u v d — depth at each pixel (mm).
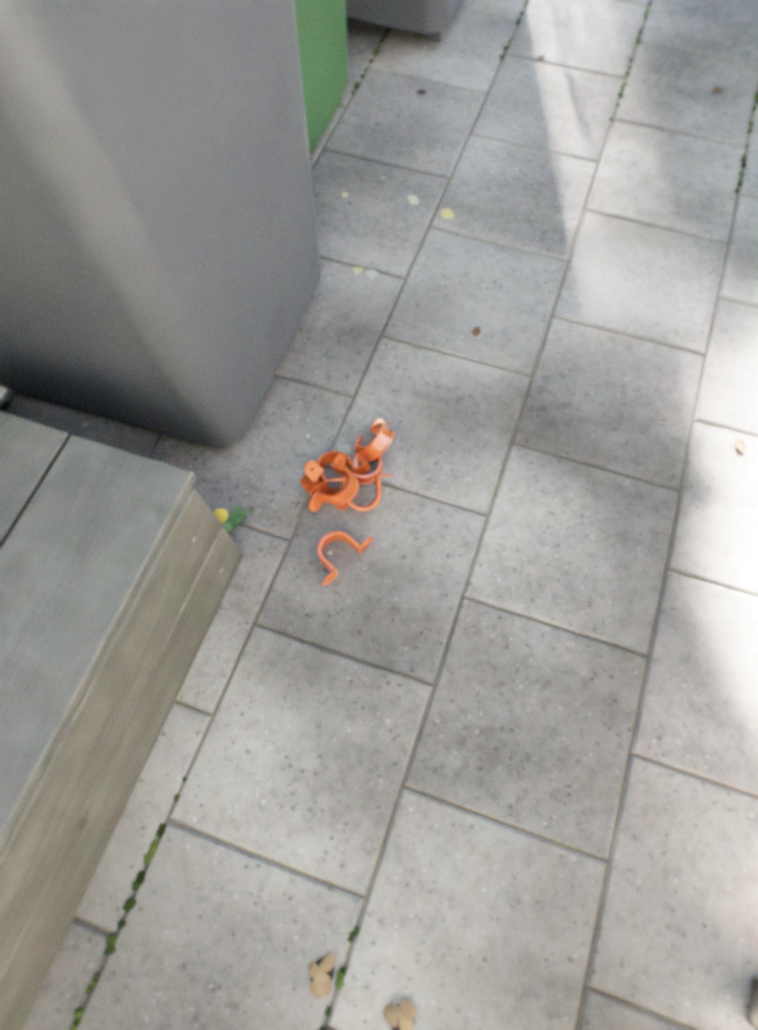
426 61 1481
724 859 829
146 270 660
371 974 784
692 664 929
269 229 899
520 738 891
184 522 771
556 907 810
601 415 1098
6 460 770
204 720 906
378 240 1264
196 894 821
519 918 806
